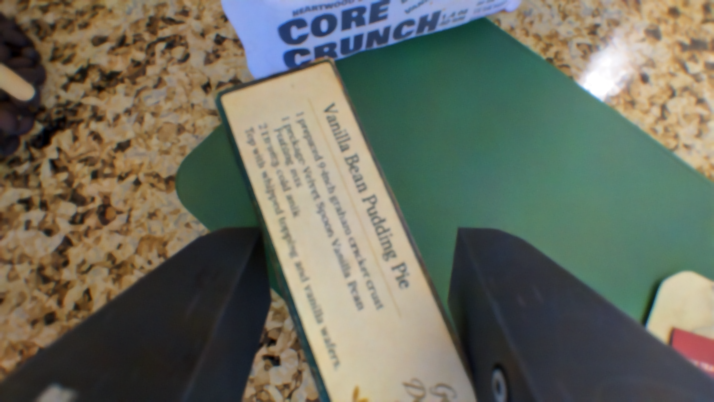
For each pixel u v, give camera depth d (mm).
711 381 57
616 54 213
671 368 59
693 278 176
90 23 208
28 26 207
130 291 76
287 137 94
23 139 190
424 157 190
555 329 66
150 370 59
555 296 74
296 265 86
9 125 169
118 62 202
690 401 54
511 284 77
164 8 212
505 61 206
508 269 82
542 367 59
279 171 92
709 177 196
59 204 182
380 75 201
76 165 187
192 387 57
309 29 165
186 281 79
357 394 81
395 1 167
